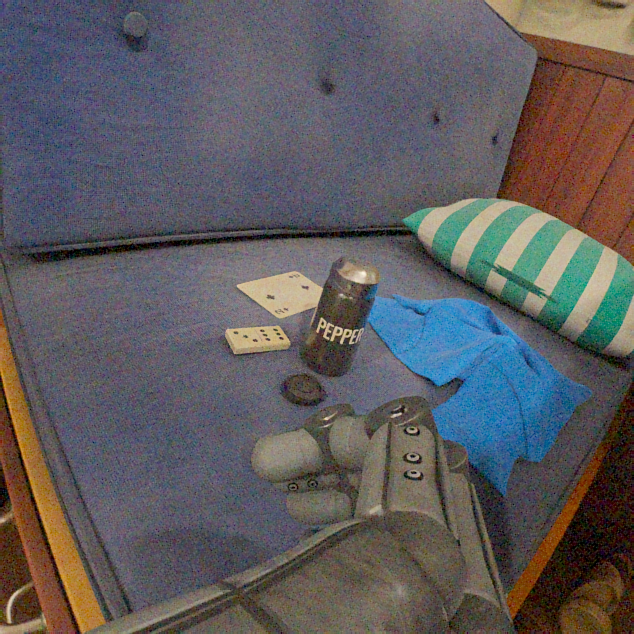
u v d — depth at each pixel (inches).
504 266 21.18
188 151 15.52
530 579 13.64
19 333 11.61
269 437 4.62
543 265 20.17
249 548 7.93
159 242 17.96
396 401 4.08
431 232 23.18
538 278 20.20
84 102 12.34
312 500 5.58
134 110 13.51
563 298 19.49
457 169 27.90
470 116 26.20
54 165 12.68
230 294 15.67
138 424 9.82
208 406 10.84
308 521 5.58
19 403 13.23
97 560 7.16
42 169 12.50
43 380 10.27
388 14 18.19
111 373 10.93
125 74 12.88
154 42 13.08
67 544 9.98
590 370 19.02
